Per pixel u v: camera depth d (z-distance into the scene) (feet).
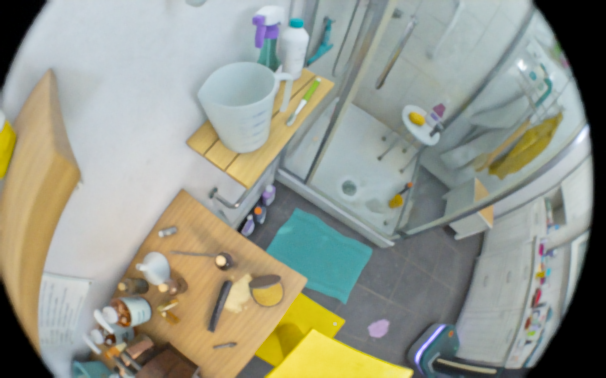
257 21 0.791
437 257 4.326
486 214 3.318
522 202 3.071
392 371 1.099
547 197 1.954
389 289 3.932
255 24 0.810
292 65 1.450
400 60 3.472
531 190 2.582
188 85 1.009
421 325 3.570
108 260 0.974
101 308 0.945
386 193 4.502
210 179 1.984
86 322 0.719
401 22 2.708
